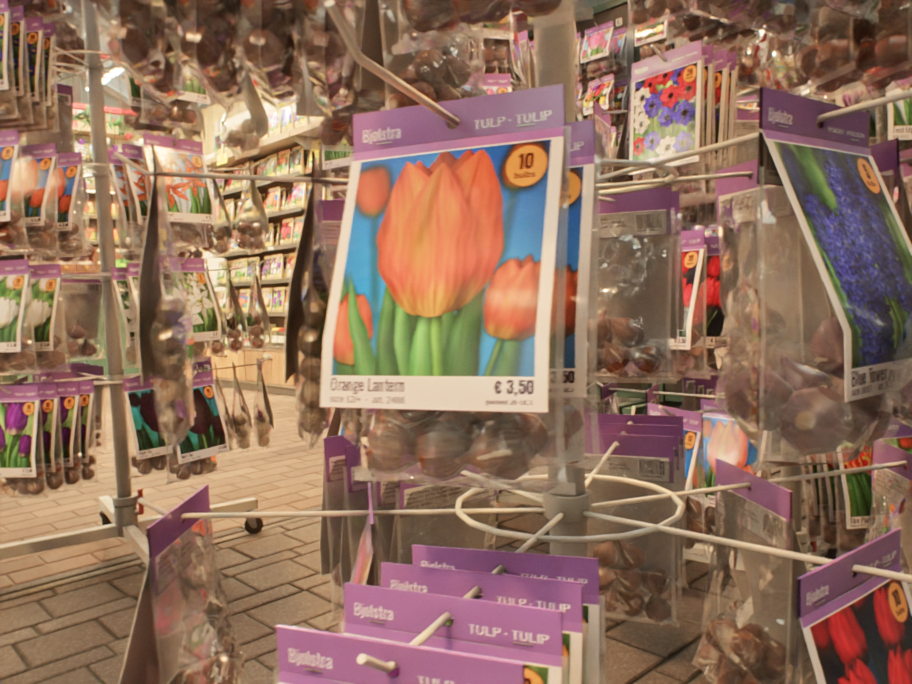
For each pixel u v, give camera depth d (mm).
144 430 1845
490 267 445
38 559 2090
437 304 450
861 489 1247
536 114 462
